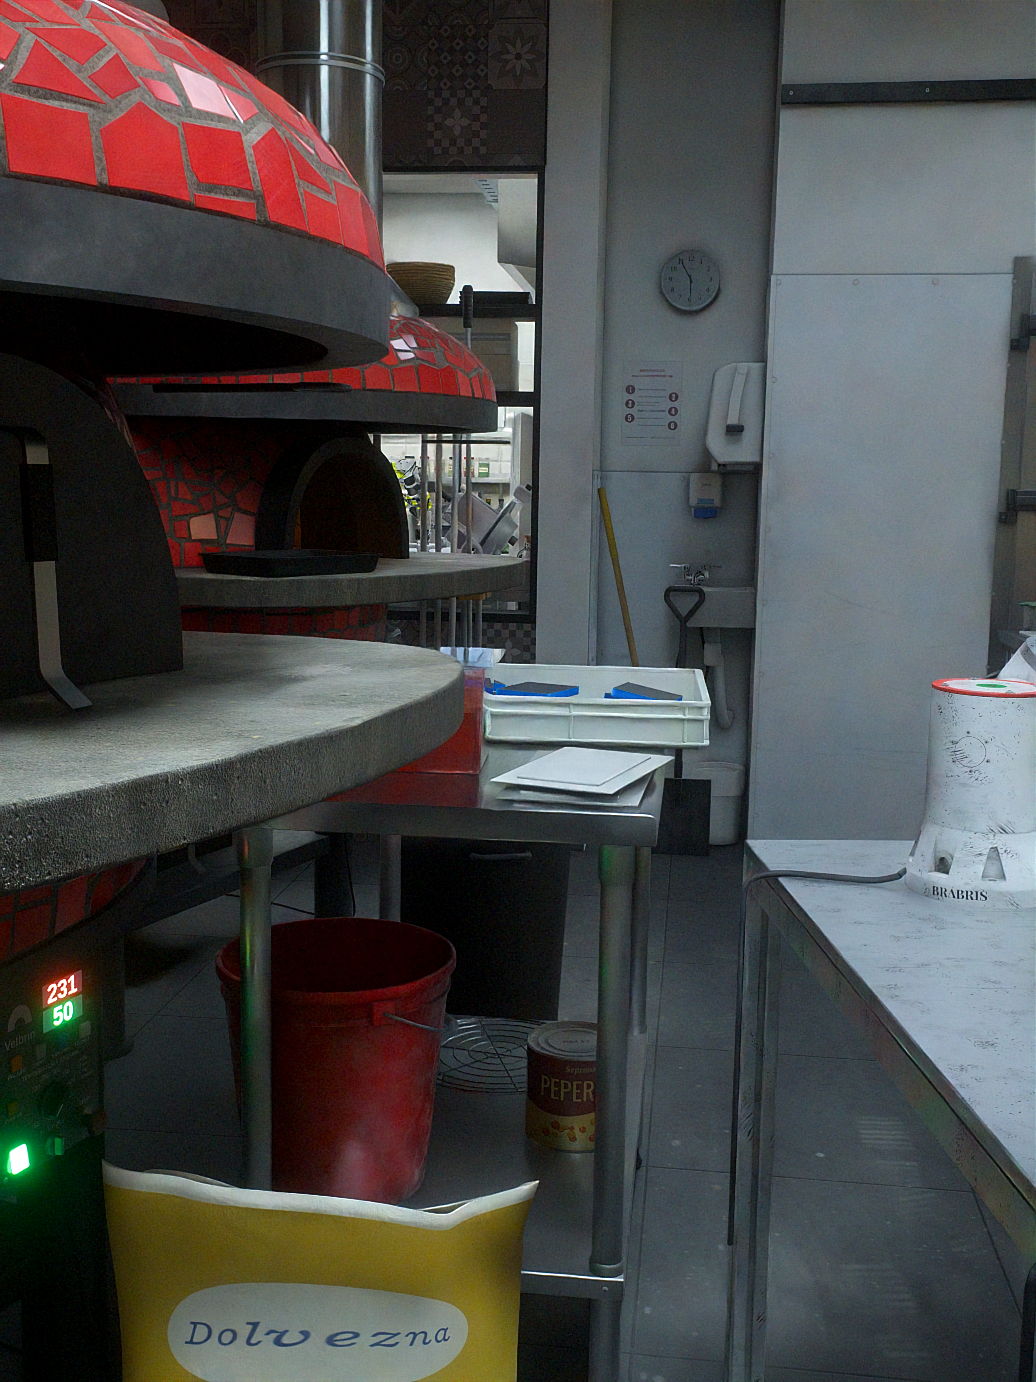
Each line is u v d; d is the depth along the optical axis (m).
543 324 4.876
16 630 1.278
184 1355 1.244
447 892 3.186
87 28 0.980
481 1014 3.231
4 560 1.259
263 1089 1.921
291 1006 1.950
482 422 3.282
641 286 5.199
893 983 1.220
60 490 1.316
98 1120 1.761
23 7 0.949
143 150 0.962
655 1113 3.010
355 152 3.213
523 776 1.864
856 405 4.787
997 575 4.804
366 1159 2.014
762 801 5.007
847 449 4.809
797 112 4.687
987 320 4.701
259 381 2.932
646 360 5.232
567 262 4.839
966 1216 2.617
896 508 4.817
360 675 1.481
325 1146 1.995
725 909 4.454
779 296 4.768
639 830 1.769
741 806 5.412
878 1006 1.182
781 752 4.975
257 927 1.886
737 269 5.151
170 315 1.665
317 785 1.157
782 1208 2.629
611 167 5.155
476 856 3.116
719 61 5.063
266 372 1.655
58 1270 1.903
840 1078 3.206
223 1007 3.564
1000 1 4.572
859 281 4.732
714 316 5.183
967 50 4.602
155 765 1.006
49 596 1.223
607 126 5.062
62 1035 1.720
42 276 0.913
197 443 3.123
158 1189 1.214
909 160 4.667
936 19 4.601
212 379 2.933
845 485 4.826
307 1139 1.995
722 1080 3.182
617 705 2.199
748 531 5.269
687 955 4.015
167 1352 1.246
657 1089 3.128
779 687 4.945
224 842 3.891
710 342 5.197
